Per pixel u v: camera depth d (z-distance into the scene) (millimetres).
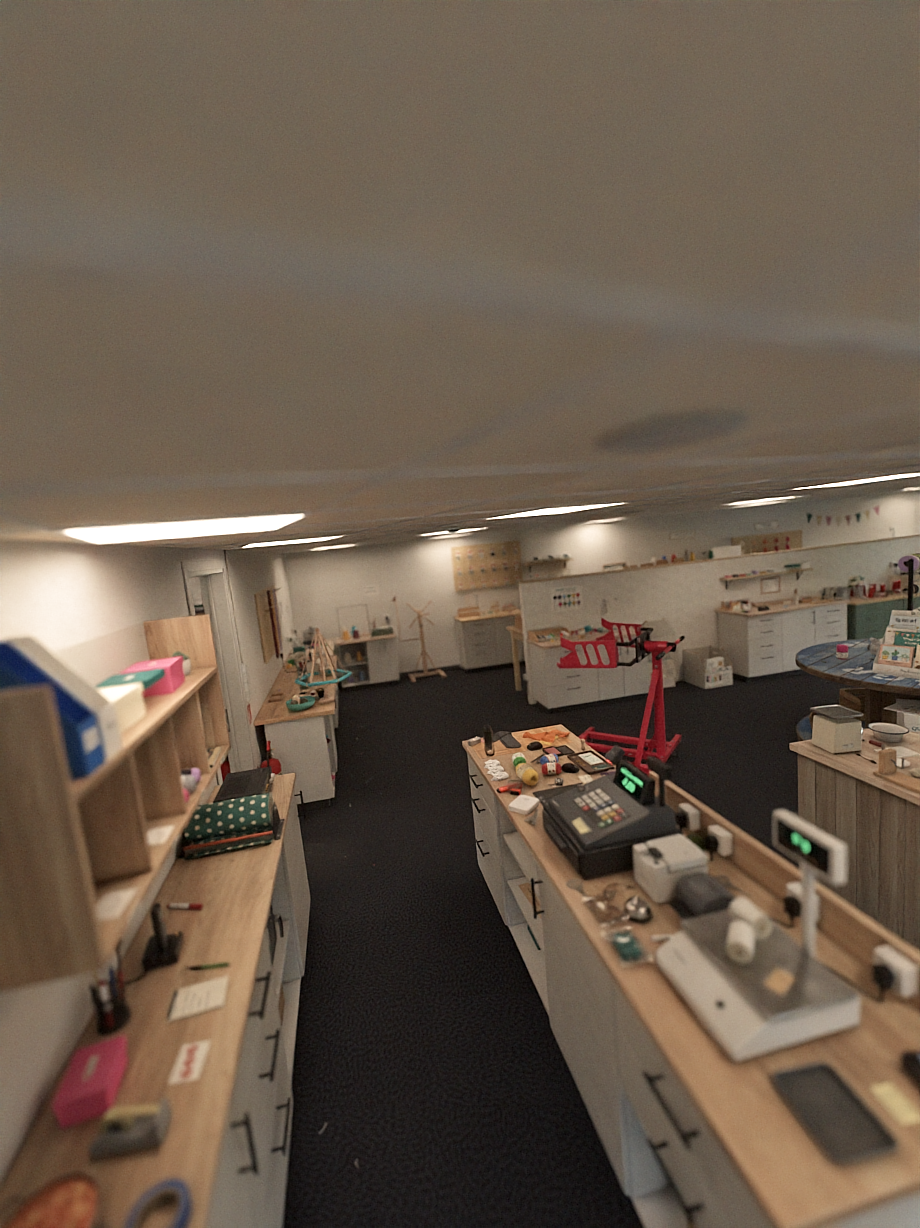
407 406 497
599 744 4913
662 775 1855
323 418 509
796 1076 1121
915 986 1243
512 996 2462
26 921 1057
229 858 2230
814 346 420
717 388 550
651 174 202
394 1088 2097
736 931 1332
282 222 208
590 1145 1834
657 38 146
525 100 162
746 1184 972
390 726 6407
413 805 4384
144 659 2189
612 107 168
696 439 801
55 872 1057
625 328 357
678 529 9490
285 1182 1723
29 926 1059
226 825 2315
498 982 2548
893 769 2433
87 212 191
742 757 4641
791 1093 1092
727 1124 1051
